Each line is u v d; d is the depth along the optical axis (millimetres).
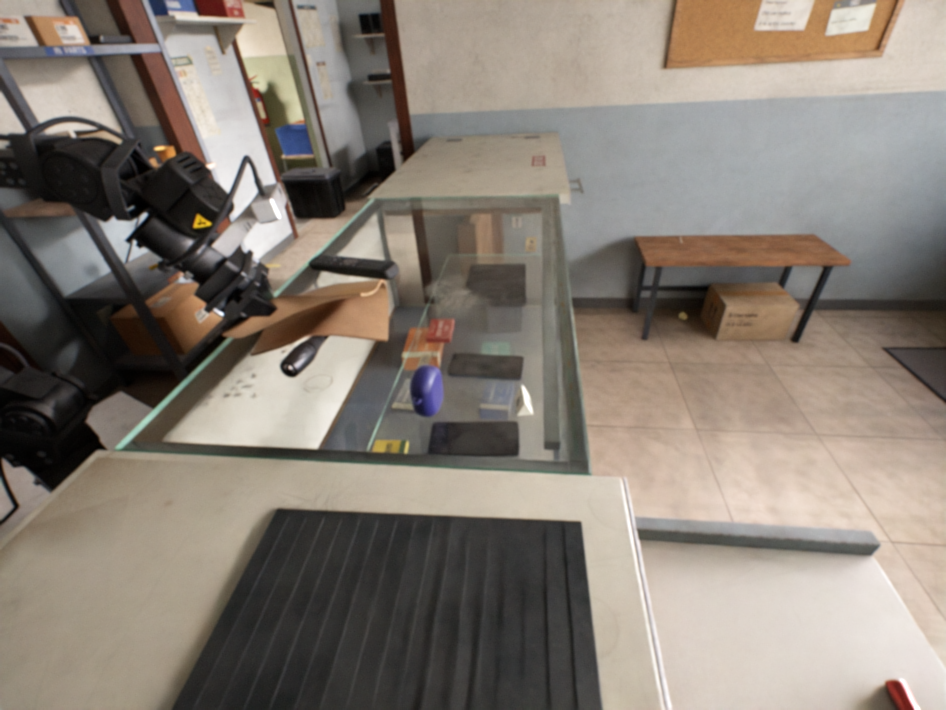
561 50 1848
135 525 426
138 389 2155
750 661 393
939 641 1119
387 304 735
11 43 1452
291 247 3614
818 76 1808
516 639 325
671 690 379
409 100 2022
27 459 660
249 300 557
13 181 458
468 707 293
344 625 338
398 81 1970
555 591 351
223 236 528
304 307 630
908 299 2329
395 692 302
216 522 424
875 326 2265
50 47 1502
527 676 305
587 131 2020
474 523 404
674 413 1829
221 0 2553
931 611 1176
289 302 606
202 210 483
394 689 303
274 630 338
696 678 385
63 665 330
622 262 2384
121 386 2182
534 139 1918
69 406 660
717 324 2207
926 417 1740
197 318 2229
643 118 1965
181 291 2231
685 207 2176
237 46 2977
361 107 4971
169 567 389
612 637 326
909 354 2056
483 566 370
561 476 447
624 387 1980
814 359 2070
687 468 1598
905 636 402
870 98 1834
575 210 2243
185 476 473
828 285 2338
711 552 476
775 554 471
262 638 334
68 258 1941
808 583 445
